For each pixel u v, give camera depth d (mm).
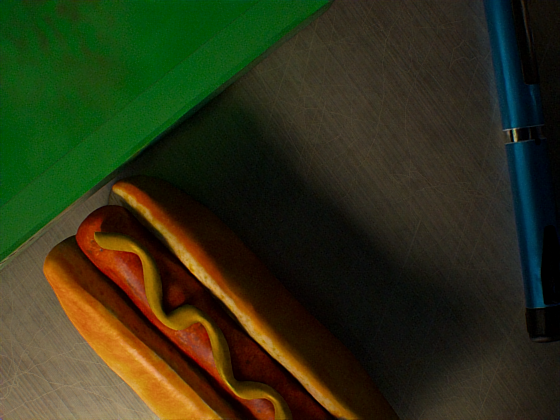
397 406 433
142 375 389
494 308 431
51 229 431
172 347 394
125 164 401
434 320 432
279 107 430
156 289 381
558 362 432
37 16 314
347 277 431
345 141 430
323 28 429
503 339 432
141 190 389
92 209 431
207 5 313
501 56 414
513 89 413
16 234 316
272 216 431
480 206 430
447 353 432
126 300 395
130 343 385
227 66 314
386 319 432
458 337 432
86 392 433
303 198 431
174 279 387
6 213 316
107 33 314
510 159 418
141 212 388
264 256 431
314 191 430
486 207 430
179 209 392
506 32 412
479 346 432
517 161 415
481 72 429
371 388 403
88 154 315
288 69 429
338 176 430
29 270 432
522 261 420
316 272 431
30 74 314
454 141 430
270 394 385
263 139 430
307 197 431
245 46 314
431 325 432
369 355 432
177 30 314
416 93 429
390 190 430
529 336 423
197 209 399
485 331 432
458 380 432
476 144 430
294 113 430
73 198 316
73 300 386
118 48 314
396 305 431
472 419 433
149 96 314
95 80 314
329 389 389
